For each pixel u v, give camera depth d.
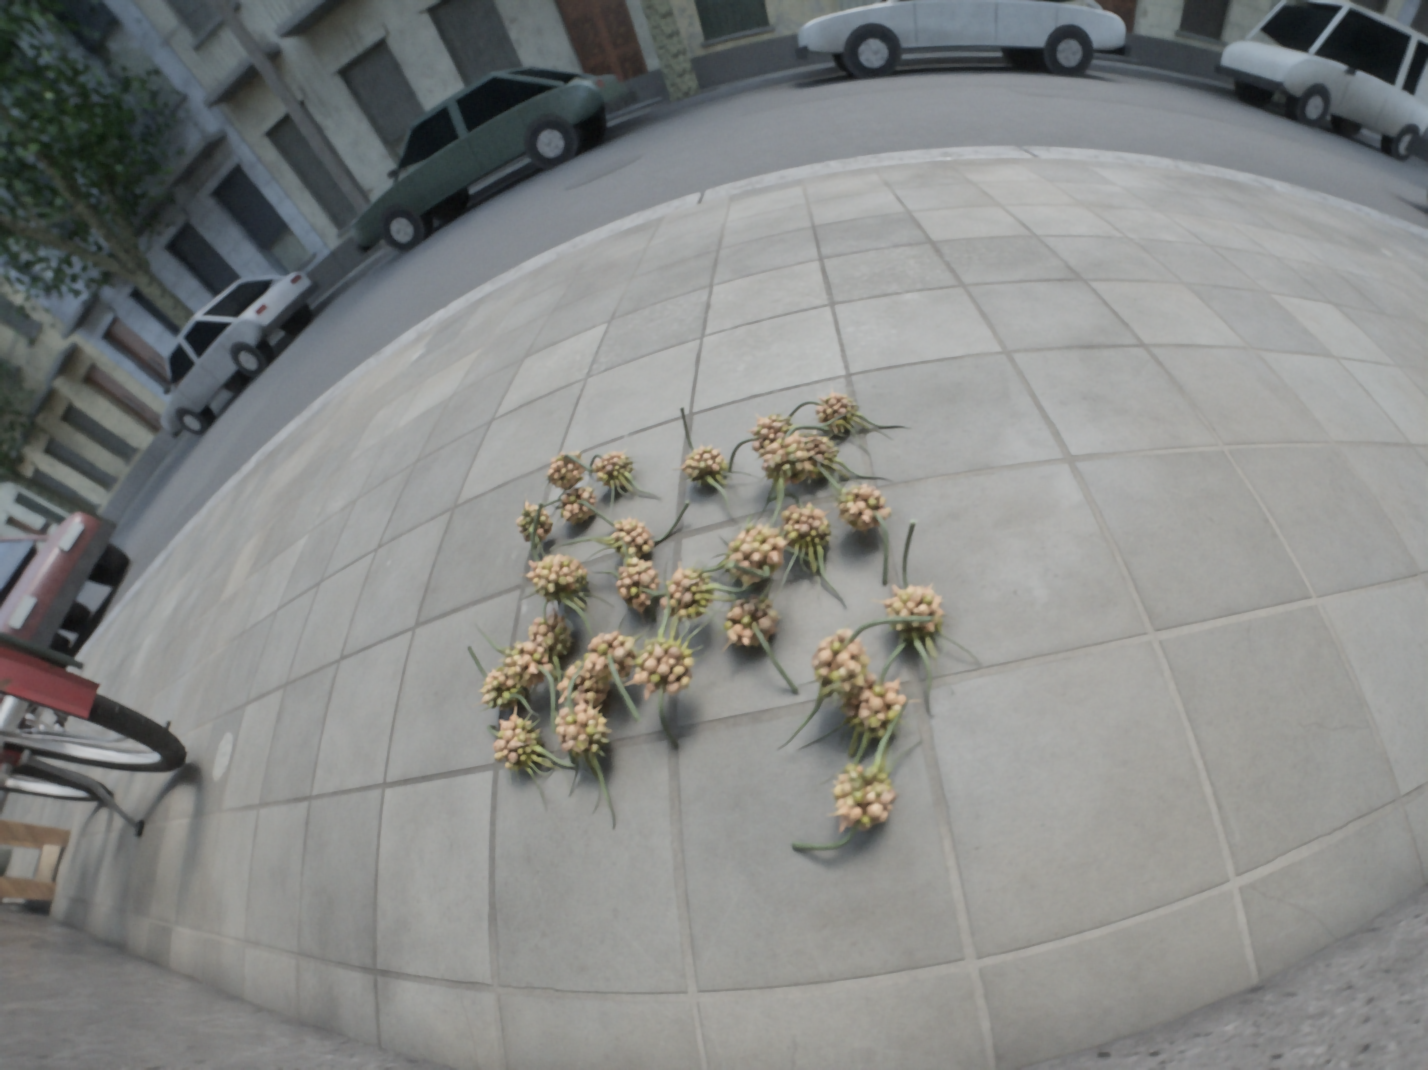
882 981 0.286
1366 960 0.200
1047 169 0.891
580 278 0.831
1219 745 0.324
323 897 0.322
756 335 0.587
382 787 0.370
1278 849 0.288
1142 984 0.267
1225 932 0.272
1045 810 0.321
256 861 0.341
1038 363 0.510
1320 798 0.297
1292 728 0.321
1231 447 0.441
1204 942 0.272
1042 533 0.410
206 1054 0.128
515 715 0.355
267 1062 0.156
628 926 0.310
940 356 0.526
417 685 0.415
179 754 0.369
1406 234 0.906
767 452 0.380
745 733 0.362
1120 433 0.455
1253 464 0.430
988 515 0.422
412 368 0.839
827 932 0.302
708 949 0.301
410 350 0.921
